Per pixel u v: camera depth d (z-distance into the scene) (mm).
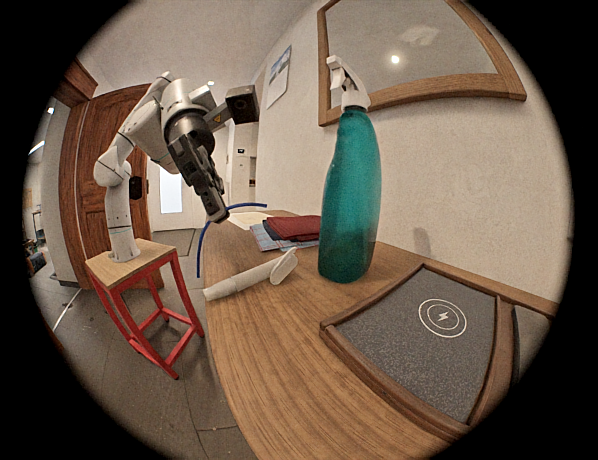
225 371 60
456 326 64
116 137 245
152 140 210
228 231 361
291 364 74
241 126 2232
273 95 799
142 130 173
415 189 261
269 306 133
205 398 298
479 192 144
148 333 528
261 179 1038
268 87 894
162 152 254
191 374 406
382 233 339
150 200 2371
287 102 672
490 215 127
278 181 805
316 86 473
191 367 449
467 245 169
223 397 339
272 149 853
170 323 699
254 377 60
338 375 64
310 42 442
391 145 292
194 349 577
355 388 52
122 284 269
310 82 499
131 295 765
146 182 869
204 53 741
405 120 247
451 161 184
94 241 570
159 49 419
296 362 75
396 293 130
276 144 804
